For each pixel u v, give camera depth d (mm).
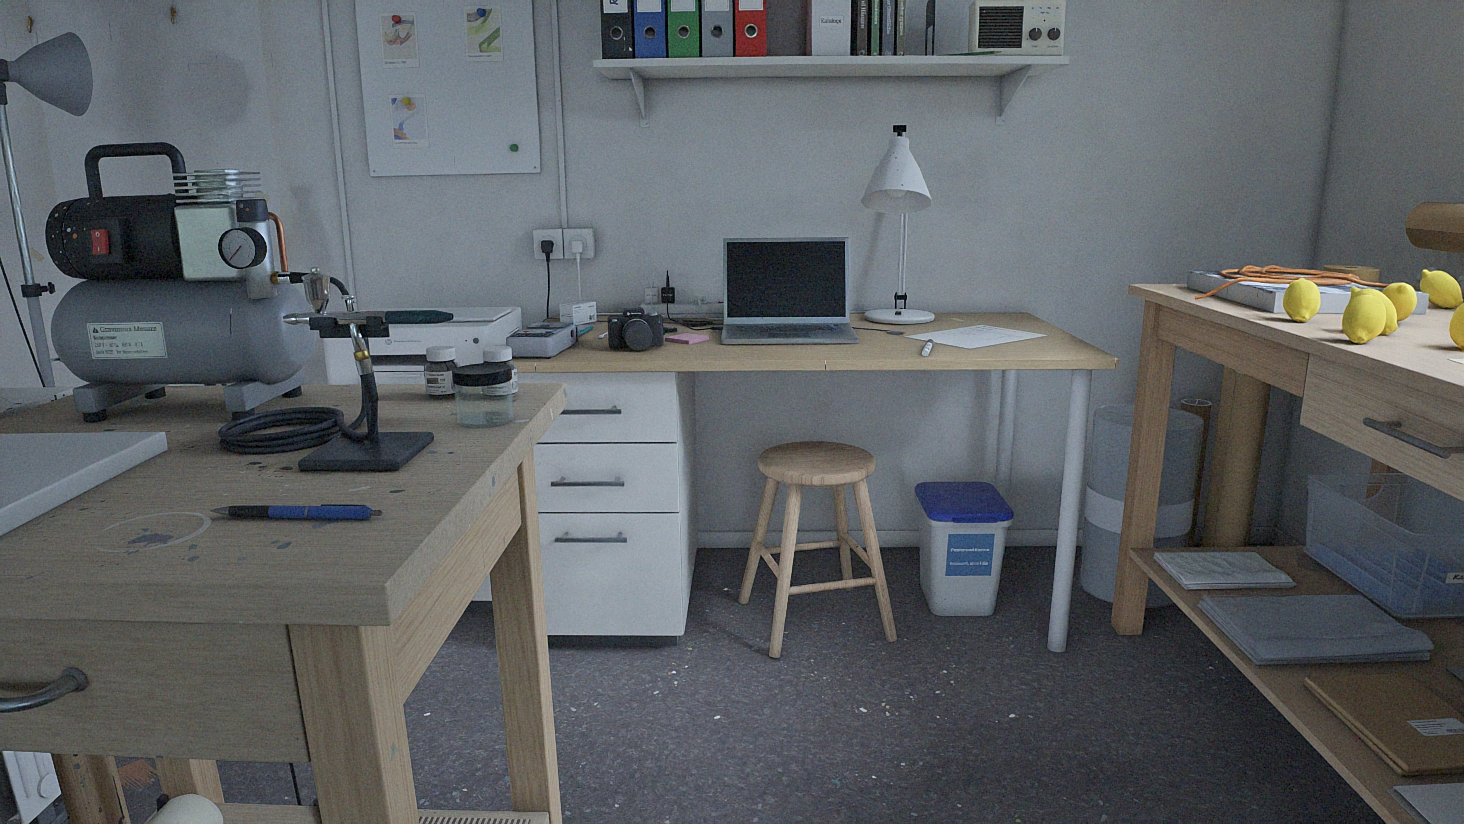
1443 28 2065
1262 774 1739
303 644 644
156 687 659
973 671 2145
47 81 2054
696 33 2228
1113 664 2160
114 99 2568
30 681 661
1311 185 2568
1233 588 2000
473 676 2145
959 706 2003
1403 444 1269
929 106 2538
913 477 2816
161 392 1111
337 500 744
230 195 983
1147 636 2288
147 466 837
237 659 651
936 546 2359
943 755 1832
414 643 763
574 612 2207
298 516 700
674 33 2229
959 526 2323
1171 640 2265
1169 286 2106
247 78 2549
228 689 658
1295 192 2574
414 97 2544
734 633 2343
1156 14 2461
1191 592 1988
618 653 2248
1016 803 1683
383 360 2361
